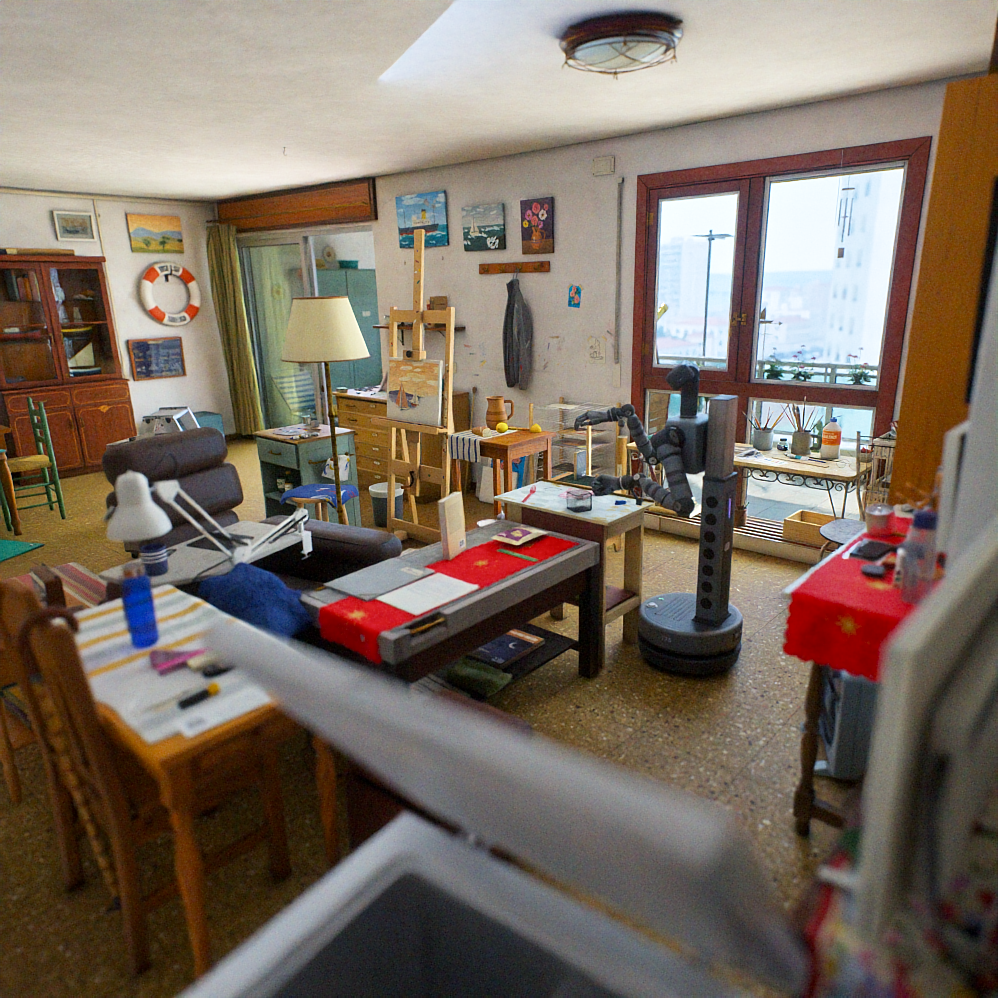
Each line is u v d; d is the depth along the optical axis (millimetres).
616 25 2473
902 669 891
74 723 1841
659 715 2946
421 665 2454
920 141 3604
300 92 3382
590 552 3051
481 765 654
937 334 2682
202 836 2372
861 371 6072
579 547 3055
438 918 1154
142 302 7367
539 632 3319
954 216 2573
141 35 2602
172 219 7470
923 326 2704
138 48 2742
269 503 4880
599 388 5131
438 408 4332
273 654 824
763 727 2857
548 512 3277
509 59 2941
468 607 2542
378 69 3039
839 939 1050
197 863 1721
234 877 2206
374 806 2080
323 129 4196
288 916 1057
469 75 3155
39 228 6689
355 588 2671
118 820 1792
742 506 4380
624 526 3235
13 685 2962
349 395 5954
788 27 2674
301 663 800
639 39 2534
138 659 2011
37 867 2275
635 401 4950
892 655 895
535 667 3031
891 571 2207
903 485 2866
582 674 3241
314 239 8704
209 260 7707
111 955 1972
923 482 2819
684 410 3079
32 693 2008
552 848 846
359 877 1120
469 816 1008
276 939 1022
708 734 2819
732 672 3251
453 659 2567
